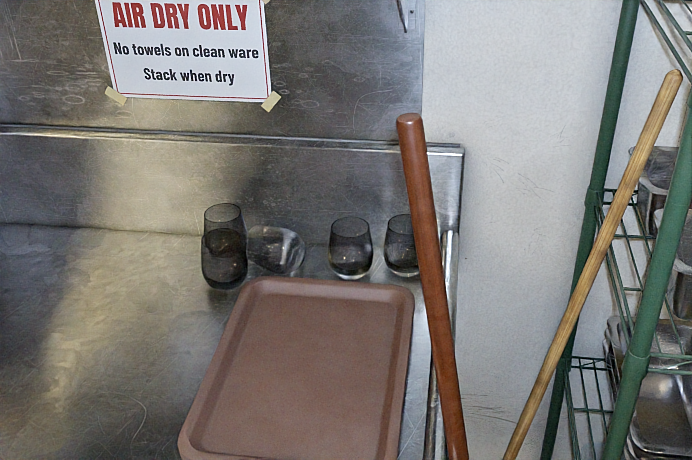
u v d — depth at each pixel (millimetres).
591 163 1311
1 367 1183
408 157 686
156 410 1097
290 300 1279
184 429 1022
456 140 1326
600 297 1467
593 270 1187
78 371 1170
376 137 1344
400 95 1293
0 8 1315
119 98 1377
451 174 1328
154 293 1332
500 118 1290
